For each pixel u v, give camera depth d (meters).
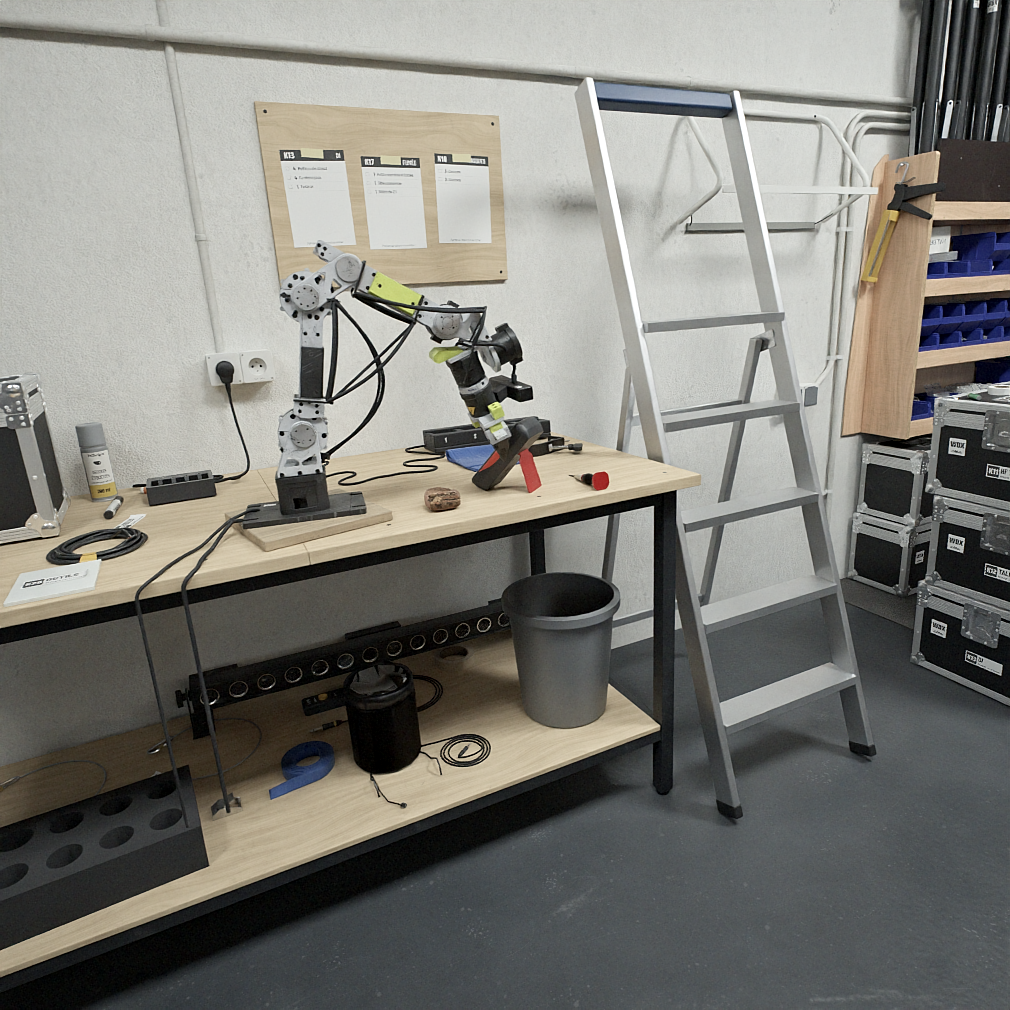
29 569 1.095
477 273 1.840
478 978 1.242
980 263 2.521
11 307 1.434
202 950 1.329
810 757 1.769
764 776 1.710
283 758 1.530
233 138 1.536
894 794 1.625
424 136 1.700
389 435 1.850
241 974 1.276
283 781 1.488
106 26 1.372
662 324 1.578
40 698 1.629
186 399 1.617
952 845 1.470
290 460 1.258
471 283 1.851
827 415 2.561
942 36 2.187
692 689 2.100
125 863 1.192
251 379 1.623
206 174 1.530
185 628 1.736
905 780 1.668
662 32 1.923
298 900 1.429
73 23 1.350
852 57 2.229
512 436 1.322
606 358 2.089
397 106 1.669
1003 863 1.418
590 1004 1.185
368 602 1.935
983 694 1.990
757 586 2.611
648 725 1.606
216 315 1.595
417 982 1.241
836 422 2.555
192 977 1.276
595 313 2.037
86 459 1.456
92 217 1.459
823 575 1.762
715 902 1.367
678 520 1.563
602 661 1.587
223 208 1.559
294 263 1.639
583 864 1.478
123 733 1.696
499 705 1.720
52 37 1.364
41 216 1.421
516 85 1.781
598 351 2.071
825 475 2.632
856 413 2.611
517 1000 1.199
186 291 1.566
